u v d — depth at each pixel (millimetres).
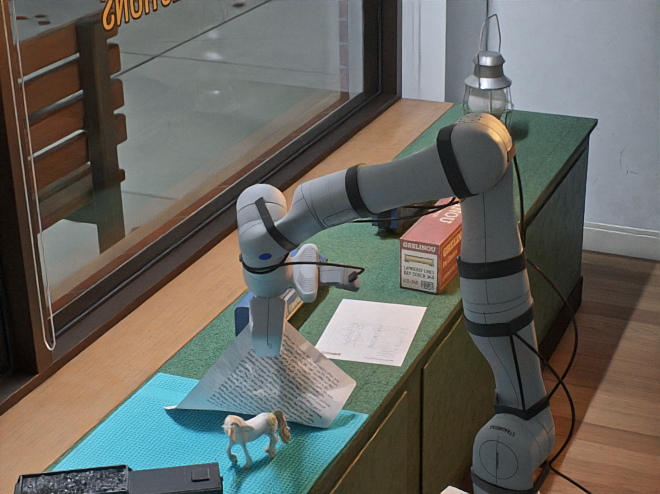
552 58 3898
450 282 2555
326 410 2048
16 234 2101
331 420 2050
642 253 4008
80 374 2242
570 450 3021
